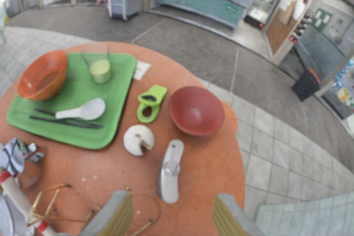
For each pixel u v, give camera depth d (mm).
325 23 1673
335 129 1788
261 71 1903
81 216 184
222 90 1483
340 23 1106
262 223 735
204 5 2190
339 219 194
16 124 206
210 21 2560
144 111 330
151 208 227
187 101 327
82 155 248
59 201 184
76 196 202
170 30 1989
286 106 1621
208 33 2179
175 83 392
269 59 2230
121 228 58
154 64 418
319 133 1544
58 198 186
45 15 2133
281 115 1501
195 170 281
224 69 1692
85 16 2021
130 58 385
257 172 1070
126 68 383
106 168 248
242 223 51
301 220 441
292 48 3400
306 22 1251
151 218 216
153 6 2450
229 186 273
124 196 76
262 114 1430
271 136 1300
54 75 305
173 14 2418
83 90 320
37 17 2100
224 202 75
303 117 1613
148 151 284
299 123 1519
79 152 249
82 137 260
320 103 2053
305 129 1493
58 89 275
